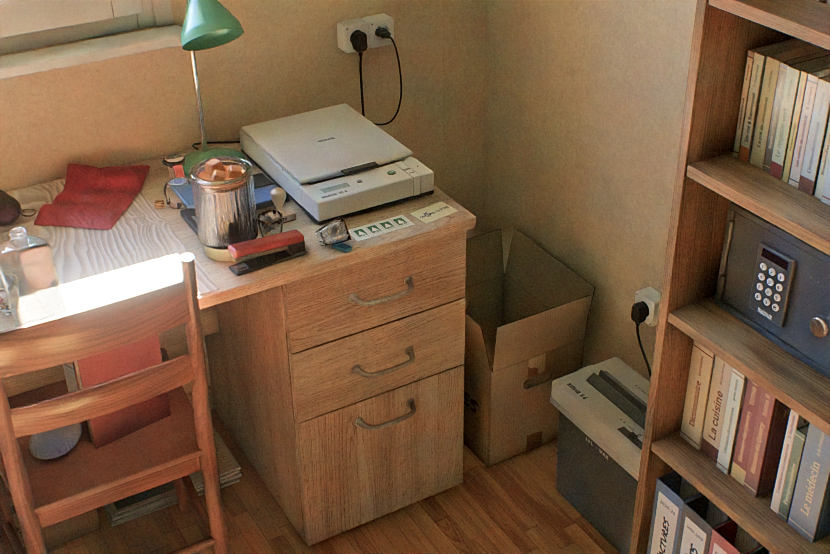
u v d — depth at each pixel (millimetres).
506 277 2933
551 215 2810
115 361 2042
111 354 2030
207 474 2125
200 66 2484
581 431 2464
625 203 2526
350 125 2472
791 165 1681
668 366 1972
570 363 2699
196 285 1880
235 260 2047
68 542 2522
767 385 1731
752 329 1851
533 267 2823
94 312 1785
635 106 2401
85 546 2511
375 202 2255
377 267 2197
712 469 1984
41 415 1852
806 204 1636
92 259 2110
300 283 2118
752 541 1986
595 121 2541
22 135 2348
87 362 2003
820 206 1630
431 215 2248
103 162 2469
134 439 2120
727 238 1832
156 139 2509
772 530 1853
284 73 2599
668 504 2081
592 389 2467
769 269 1762
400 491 2532
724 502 1911
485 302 2948
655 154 2386
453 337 2395
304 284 2124
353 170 2276
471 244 2850
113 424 2098
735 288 1860
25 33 2257
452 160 2976
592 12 2442
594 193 2621
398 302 2268
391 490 2515
